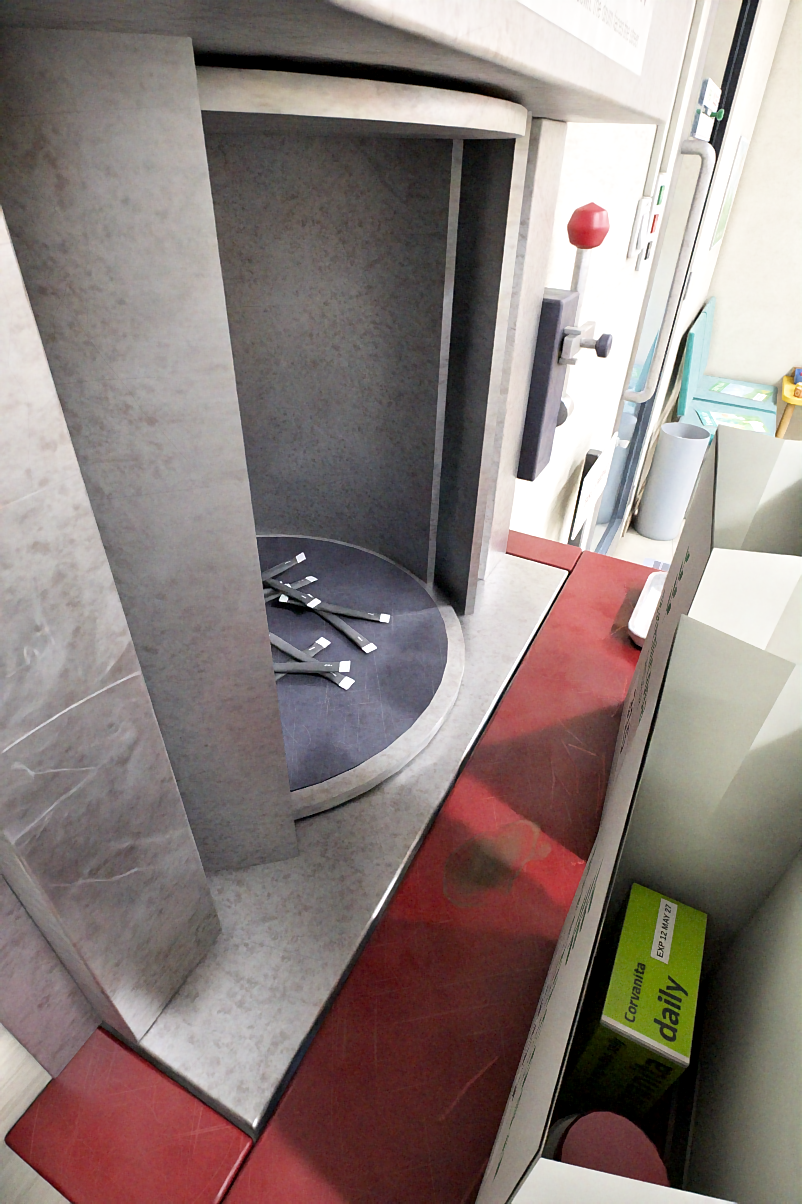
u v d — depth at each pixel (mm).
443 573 686
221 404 238
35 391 179
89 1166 294
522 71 226
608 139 737
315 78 214
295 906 401
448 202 466
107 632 230
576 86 277
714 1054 286
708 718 247
